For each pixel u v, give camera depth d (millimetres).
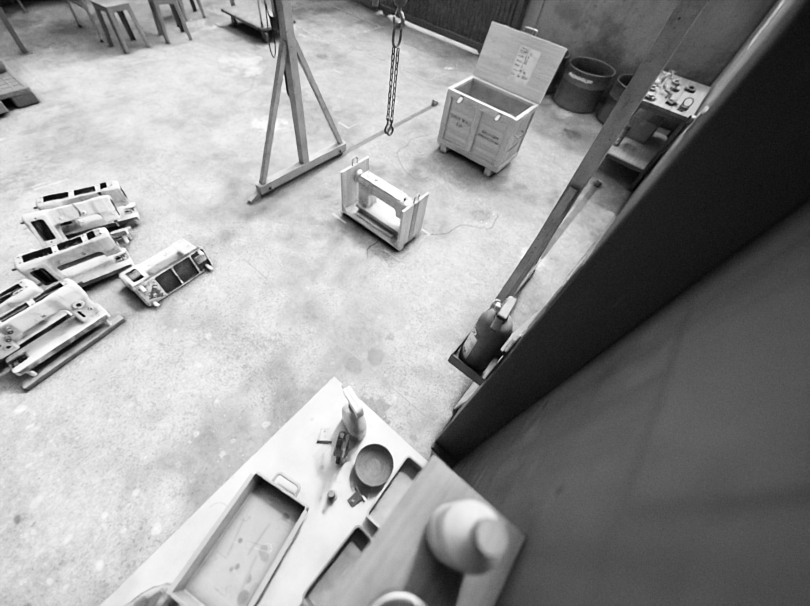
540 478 593
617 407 507
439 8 5201
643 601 254
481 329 1043
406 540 473
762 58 373
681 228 516
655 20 3892
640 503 325
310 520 981
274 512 981
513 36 2992
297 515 983
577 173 1560
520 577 433
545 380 943
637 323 658
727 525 234
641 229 553
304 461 1068
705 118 448
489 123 3075
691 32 3771
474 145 3305
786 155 403
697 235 508
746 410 286
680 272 554
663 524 284
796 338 290
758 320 350
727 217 473
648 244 560
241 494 944
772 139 403
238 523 958
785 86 373
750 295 392
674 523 275
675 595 234
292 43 2283
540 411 911
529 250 1789
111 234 2299
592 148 1460
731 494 247
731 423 291
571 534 394
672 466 320
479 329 1052
